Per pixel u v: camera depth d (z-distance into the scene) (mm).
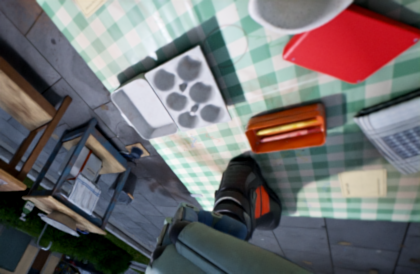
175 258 96
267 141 473
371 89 328
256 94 401
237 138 503
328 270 2547
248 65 365
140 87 483
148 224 3672
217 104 444
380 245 1787
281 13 246
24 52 1485
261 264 73
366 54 287
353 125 382
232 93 417
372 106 347
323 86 349
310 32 286
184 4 327
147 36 387
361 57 292
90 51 457
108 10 375
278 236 2312
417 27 260
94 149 1944
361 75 309
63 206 1612
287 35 312
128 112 535
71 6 393
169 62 377
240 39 338
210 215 127
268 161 527
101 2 366
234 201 498
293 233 2145
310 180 527
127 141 1900
